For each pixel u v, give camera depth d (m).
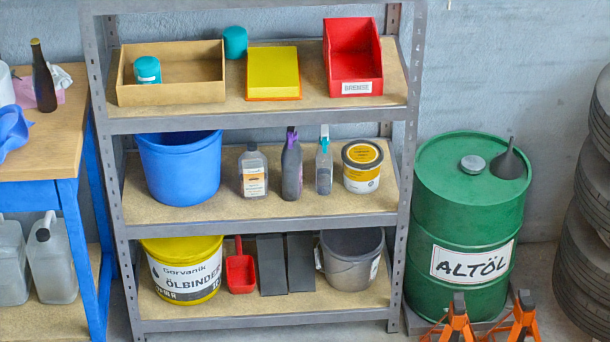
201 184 2.896
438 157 3.116
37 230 2.988
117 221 2.839
